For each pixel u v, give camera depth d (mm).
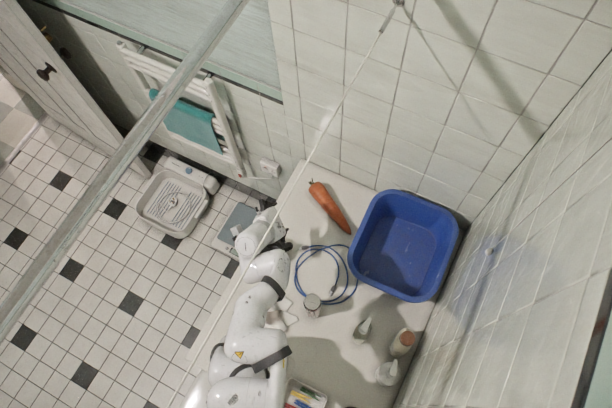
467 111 1203
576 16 847
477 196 1537
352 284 1723
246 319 1119
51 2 1809
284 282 1237
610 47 864
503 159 1303
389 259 1749
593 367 421
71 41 2043
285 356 1063
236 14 679
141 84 1879
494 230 1205
